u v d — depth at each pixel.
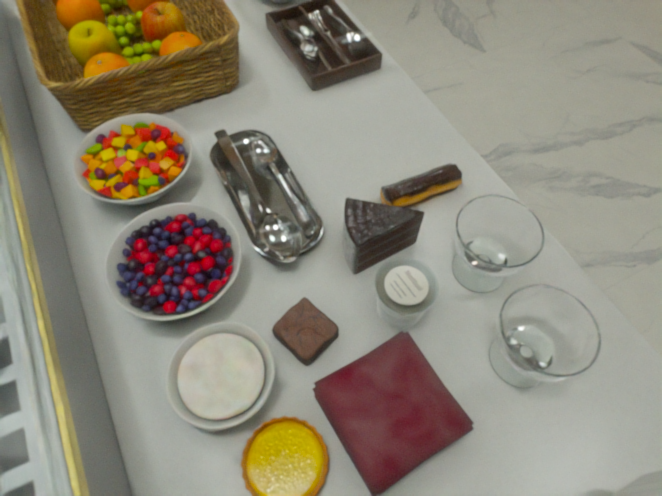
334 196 0.699
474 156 0.742
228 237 0.592
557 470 0.508
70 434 0.401
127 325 0.592
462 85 2.174
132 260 0.576
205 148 0.748
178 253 0.587
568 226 1.769
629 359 0.573
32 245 0.508
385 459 0.473
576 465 0.511
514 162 1.932
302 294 0.616
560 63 2.259
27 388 0.421
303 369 0.564
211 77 0.764
